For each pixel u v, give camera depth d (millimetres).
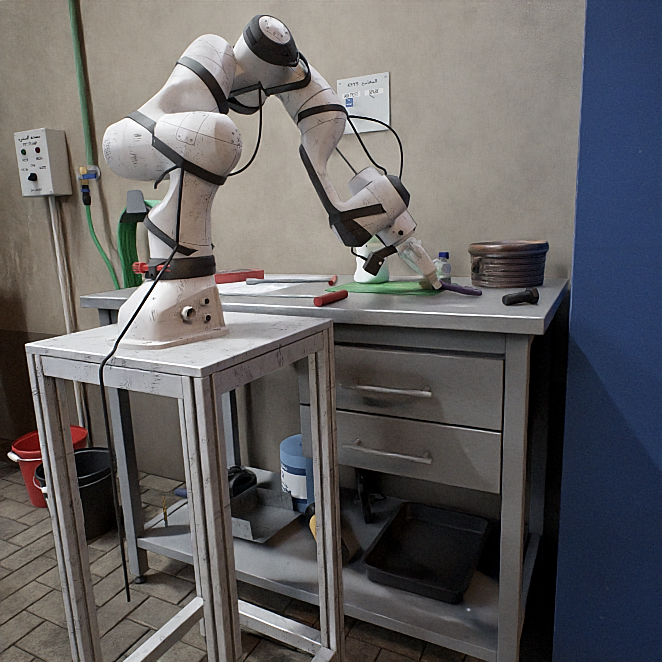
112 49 2059
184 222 946
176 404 2268
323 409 1107
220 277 1660
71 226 2347
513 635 1139
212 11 1834
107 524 1969
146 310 908
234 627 879
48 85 2247
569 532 1165
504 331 997
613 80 973
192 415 797
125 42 2025
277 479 1982
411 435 1156
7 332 2702
